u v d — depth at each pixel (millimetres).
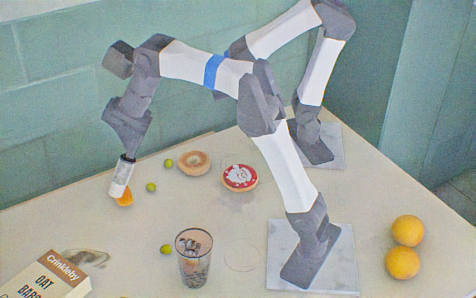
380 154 1599
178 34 1879
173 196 1444
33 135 1785
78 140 1892
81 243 1317
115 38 1755
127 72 1201
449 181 2628
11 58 1606
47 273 1193
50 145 1841
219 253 1308
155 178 1492
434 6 1806
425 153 2334
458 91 2195
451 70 2084
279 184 1188
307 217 1194
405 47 1842
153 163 1537
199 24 1904
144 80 1186
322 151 1567
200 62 1097
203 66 1095
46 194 1849
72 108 1809
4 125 1710
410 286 1257
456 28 1945
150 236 1340
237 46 1397
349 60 2072
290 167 1151
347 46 2056
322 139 1624
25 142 1783
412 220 1308
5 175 1810
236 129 1664
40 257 1225
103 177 1489
